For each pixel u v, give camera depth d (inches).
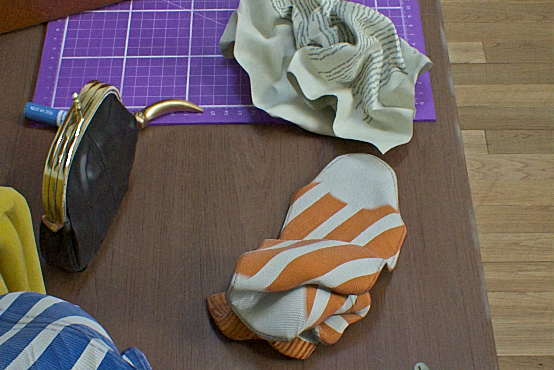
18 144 29.80
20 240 22.77
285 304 24.45
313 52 29.52
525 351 67.34
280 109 29.50
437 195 28.58
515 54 85.47
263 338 25.05
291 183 28.86
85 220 25.82
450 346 25.49
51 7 32.68
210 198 28.51
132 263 27.10
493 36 86.90
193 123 30.26
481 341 25.58
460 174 29.08
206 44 32.39
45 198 25.10
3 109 30.70
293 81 29.43
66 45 32.36
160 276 26.83
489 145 78.98
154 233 27.73
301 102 29.84
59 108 30.60
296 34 31.60
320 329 25.11
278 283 24.33
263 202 28.42
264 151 29.63
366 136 29.37
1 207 21.24
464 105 81.68
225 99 30.84
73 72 31.58
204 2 33.68
